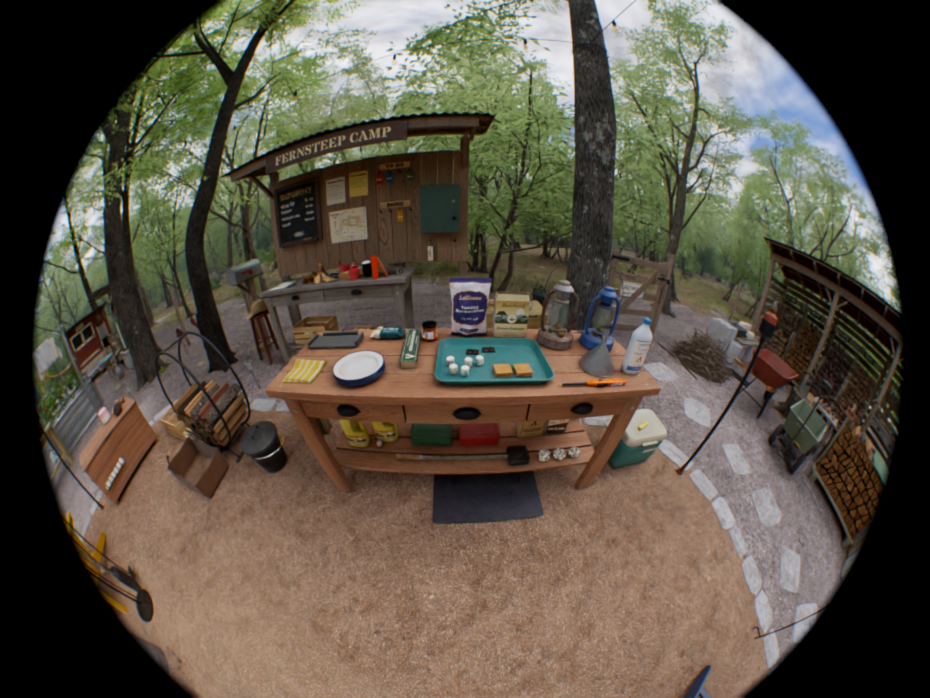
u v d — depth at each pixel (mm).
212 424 1040
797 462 688
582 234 1716
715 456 1267
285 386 777
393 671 409
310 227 2024
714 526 800
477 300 1043
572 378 868
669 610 494
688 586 562
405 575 852
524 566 904
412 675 405
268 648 296
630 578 737
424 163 1816
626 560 832
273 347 2695
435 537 1045
